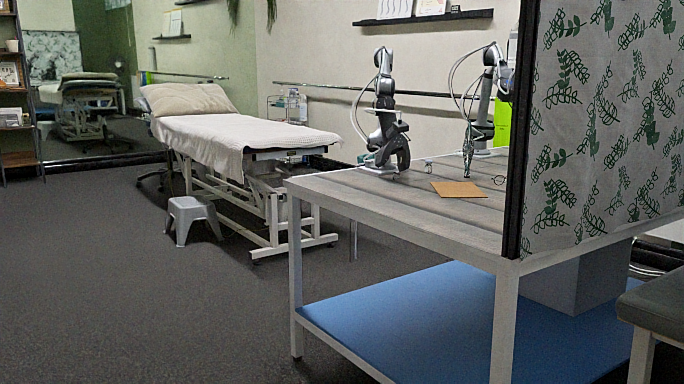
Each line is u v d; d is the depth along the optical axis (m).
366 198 1.729
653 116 1.428
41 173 5.481
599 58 1.213
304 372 2.080
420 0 4.241
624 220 1.463
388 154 1.953
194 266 3.127
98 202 4.494
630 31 1.270
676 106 1.472
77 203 4.464
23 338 2.340
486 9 3.804
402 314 2.042
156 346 2.268
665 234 3.018
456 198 1.730
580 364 1.717
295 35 5.845
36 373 2.083
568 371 1.679
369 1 4.800
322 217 4.078
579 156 1.237
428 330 1.923
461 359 1.741
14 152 5.299
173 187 5.009
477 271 2.451
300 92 5.925
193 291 2.795
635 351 1.432
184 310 2.587
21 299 2.712
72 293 2.776
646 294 1.365
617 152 1.338
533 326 1.955
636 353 1.430
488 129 2.417
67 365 2.134
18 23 4.992
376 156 2.014
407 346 1.817
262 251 3.142
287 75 6.094
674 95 1.452
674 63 1.423
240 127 3.581
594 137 1.277
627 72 1.295
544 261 1.300
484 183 1.935
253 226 3.861
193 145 3.545
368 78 4.959
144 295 2.750
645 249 3.141
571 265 2.002
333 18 5.258
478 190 1.816
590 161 1.284
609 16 1.216
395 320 1.995
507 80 2.002
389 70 2.068
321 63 5.527
